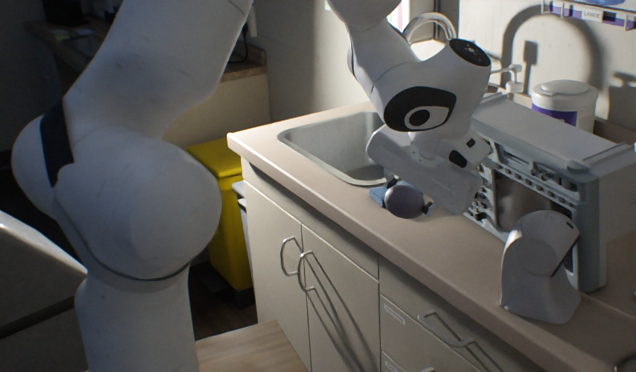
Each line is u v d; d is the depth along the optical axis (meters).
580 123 1.494
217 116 2.892
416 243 1.338
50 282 1.668
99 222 0.628
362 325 1.582
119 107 0.705
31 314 1.656
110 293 0.683
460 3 1.873
